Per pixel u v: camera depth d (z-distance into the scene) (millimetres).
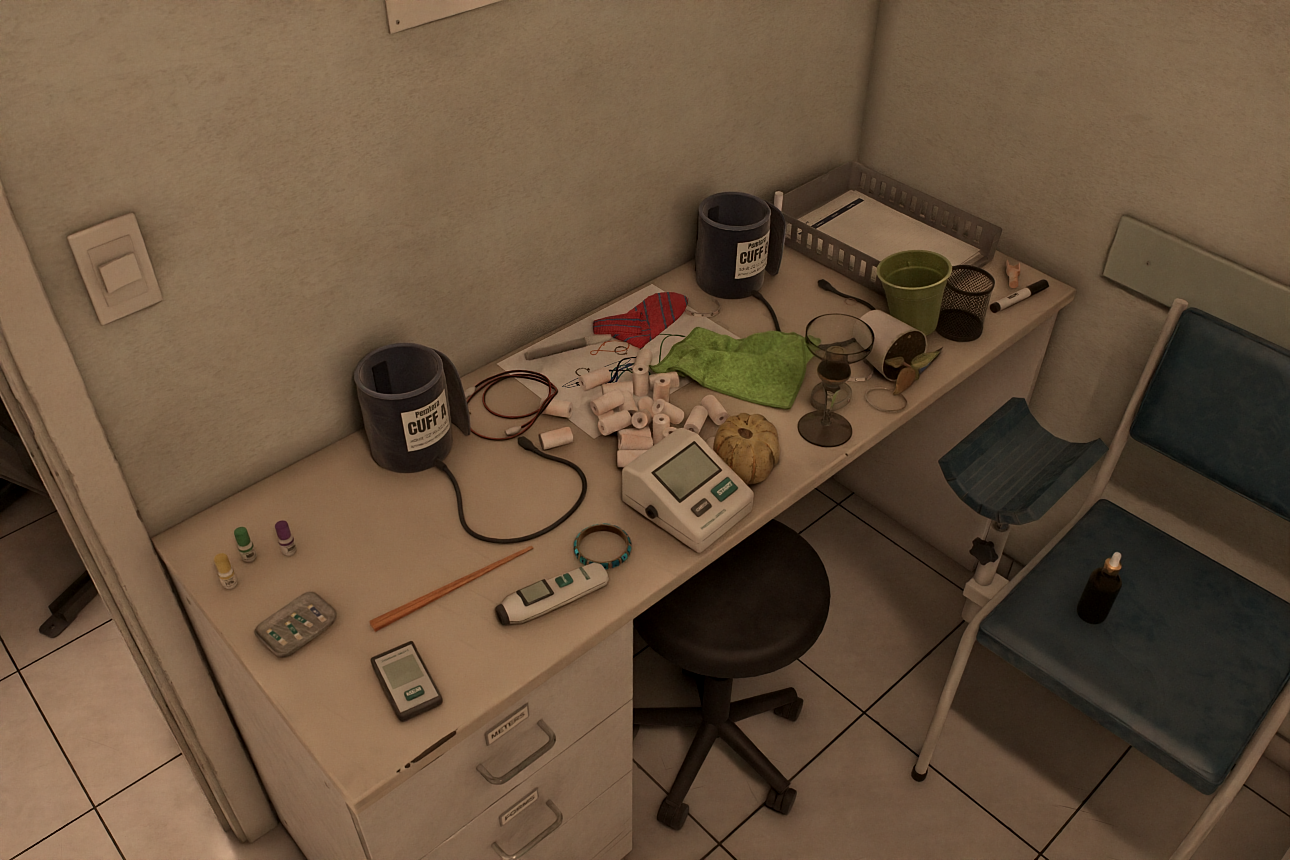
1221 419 1653
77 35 1045
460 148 1451
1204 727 1517
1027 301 1843
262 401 1436
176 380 1327
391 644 1290
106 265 1171
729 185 1901
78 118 1087
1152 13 1578
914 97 1973
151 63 1110
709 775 2001
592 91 1564
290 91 1237
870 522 2492
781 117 1904
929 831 1917
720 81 1745
